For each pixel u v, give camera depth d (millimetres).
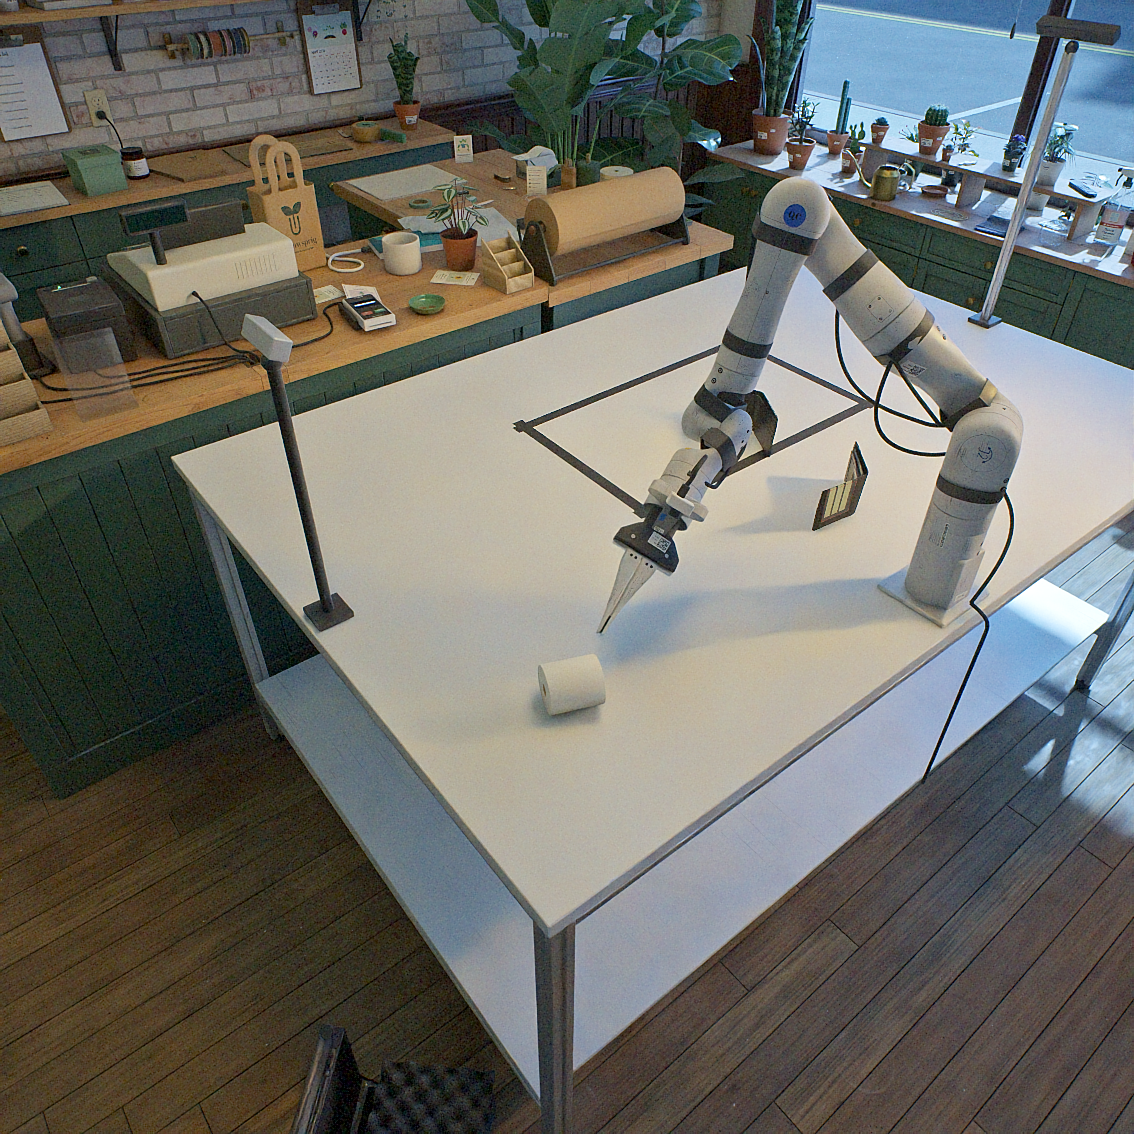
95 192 2898
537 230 2290
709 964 1851
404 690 1289
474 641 1368
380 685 1296
